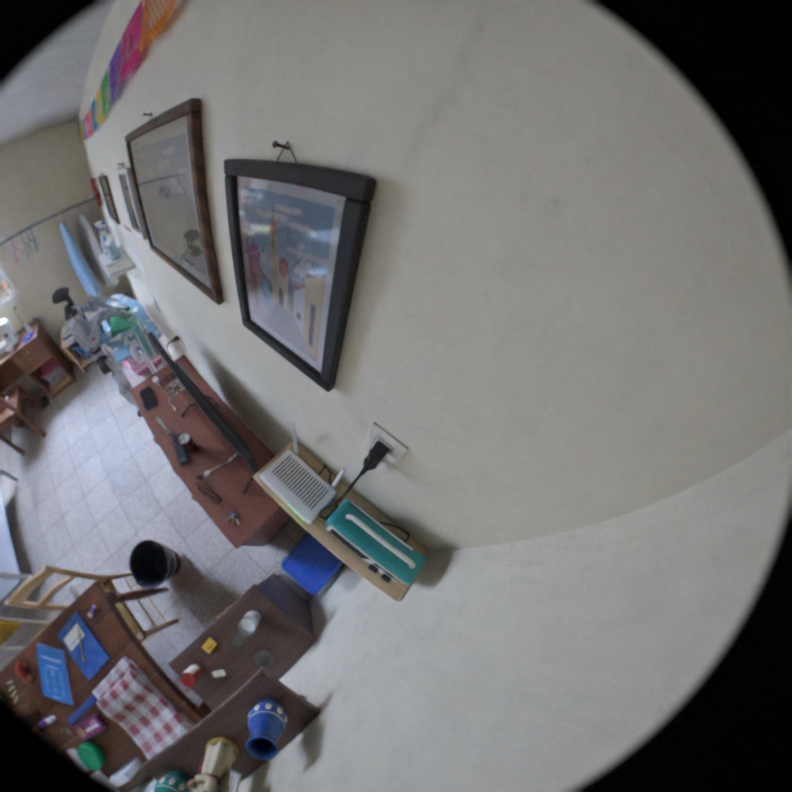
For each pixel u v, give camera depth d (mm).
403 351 263
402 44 73
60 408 1629
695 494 82
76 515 1174
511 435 226
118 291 2105
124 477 1487
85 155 891
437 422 292
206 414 640
